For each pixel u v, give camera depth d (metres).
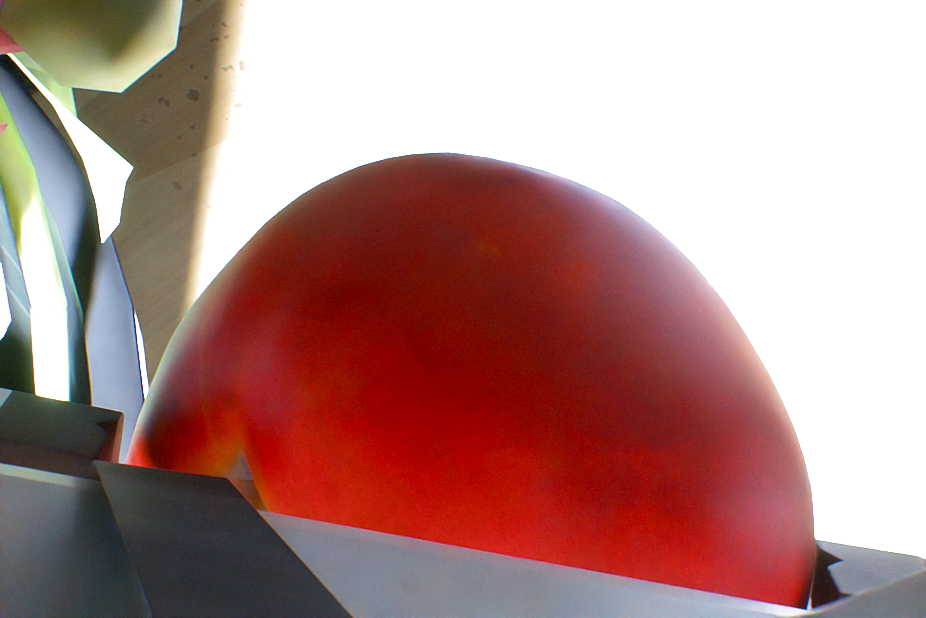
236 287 0.191
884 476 0.571
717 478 0.178
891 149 0.519
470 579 0.145
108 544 0.139
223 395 0.189
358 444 0.175
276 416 0.181
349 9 0.630
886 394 0.580
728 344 0.189
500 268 0.180
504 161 0.198
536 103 0.537
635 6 0.455
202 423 0.191
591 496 0.173
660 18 0.454
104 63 0.210
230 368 0.188
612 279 0.183
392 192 0.189
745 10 0.442
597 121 0.515
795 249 0.562
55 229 0.357
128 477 0.145
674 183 0.527
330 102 0.617
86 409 0.197
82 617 0.127
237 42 0.626
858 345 0.586
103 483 0.139
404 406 0.174
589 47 0.483
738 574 0.180
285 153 0.611
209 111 0.616
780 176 0.516
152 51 0.214
